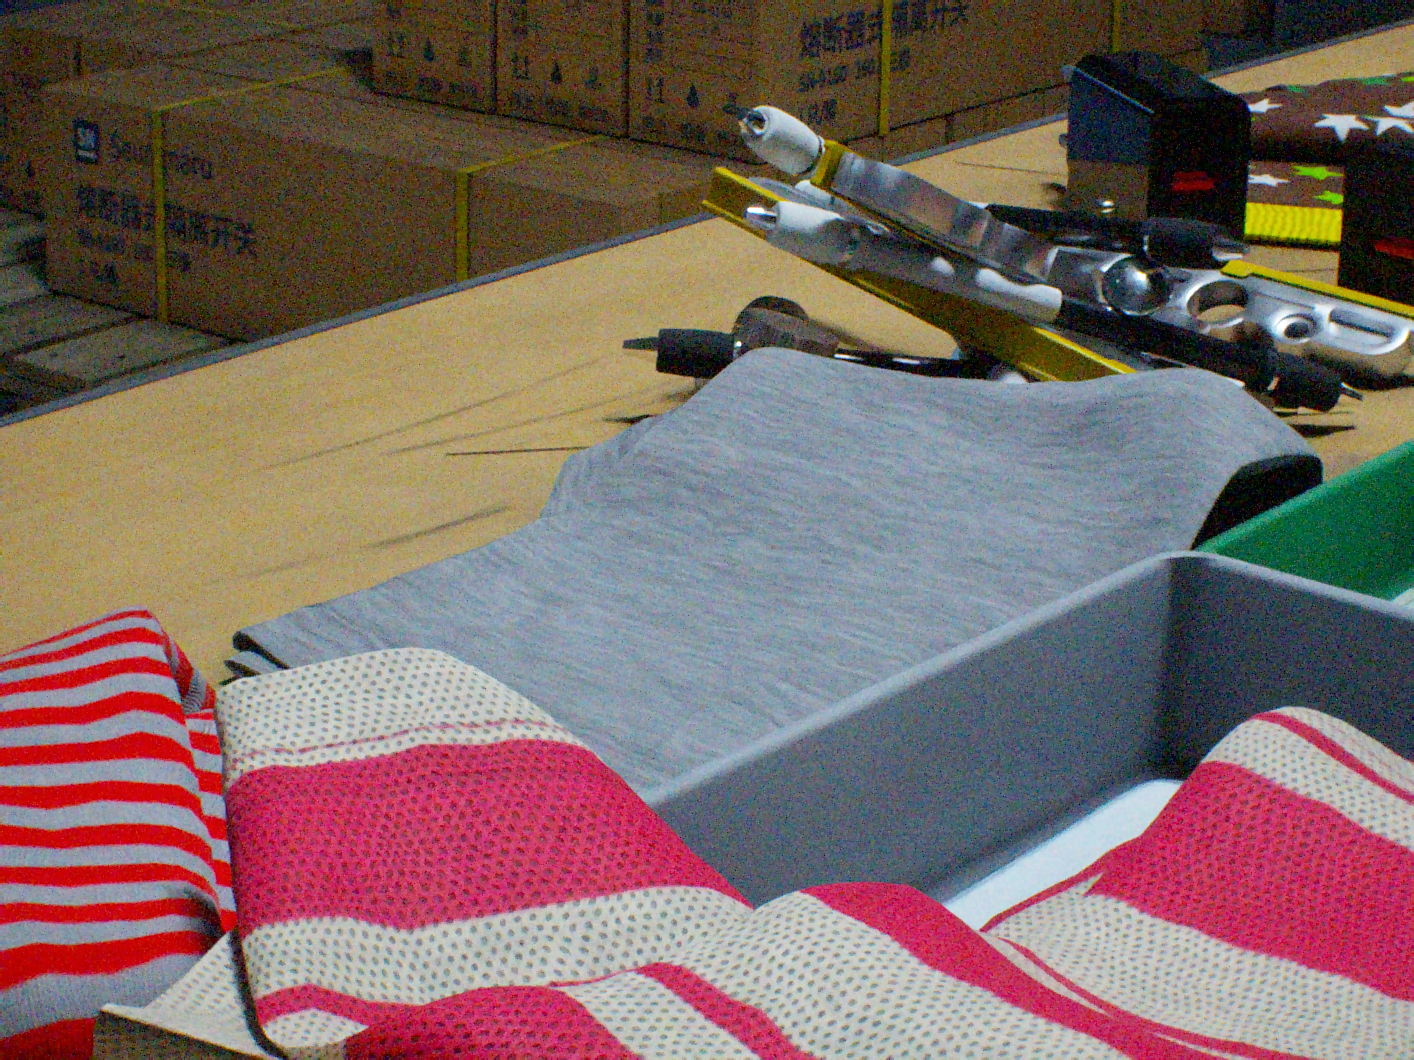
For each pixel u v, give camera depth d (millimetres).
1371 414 681
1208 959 374
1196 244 635
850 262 628
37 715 418
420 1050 309
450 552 592
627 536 573
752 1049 317
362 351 712
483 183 2678
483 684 382
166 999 334
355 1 3427
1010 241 638
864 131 2829
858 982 325
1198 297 727
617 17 2774
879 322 740
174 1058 298
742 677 518
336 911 347
